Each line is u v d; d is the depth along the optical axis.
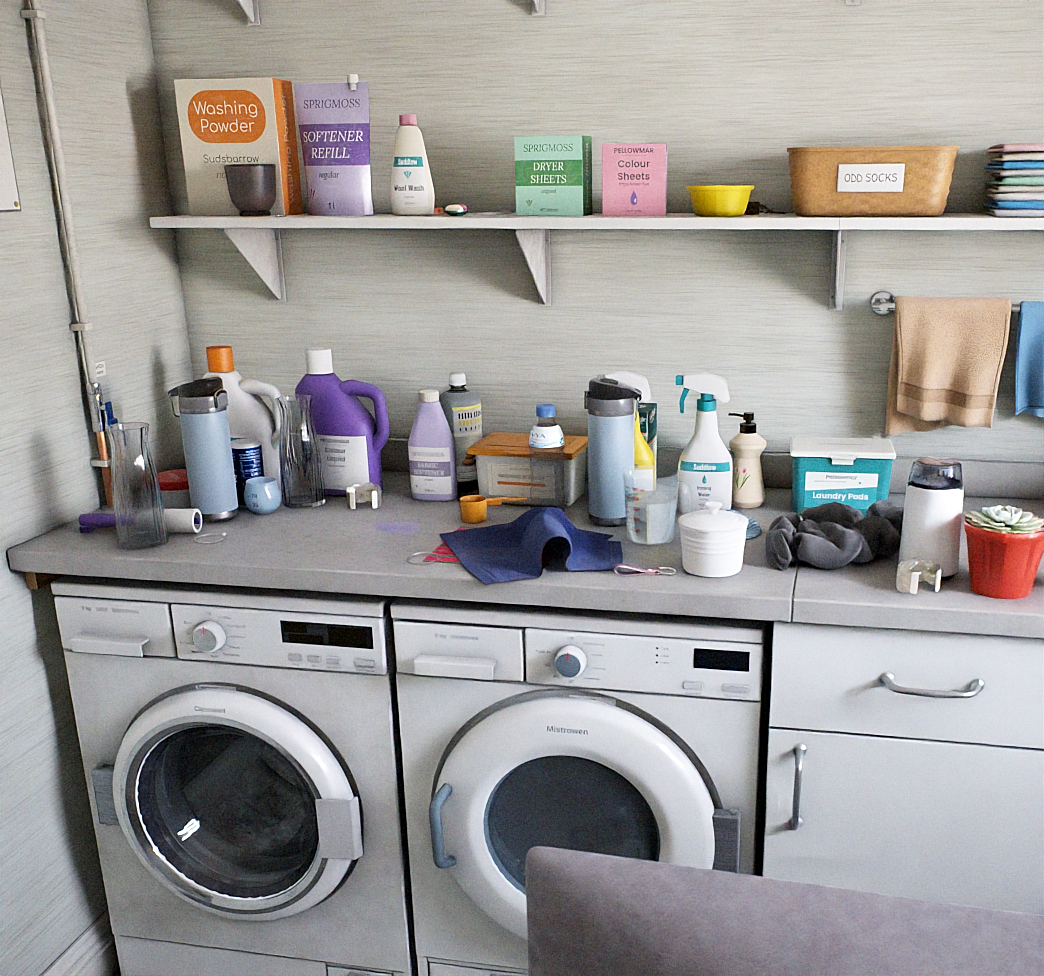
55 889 2.098
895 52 1.990
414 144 2.045
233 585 1.855
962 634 1.657
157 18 2.220
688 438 2.280
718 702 1.784
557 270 2.224
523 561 1.828
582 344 2.261
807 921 1.273
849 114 2.036
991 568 1.654
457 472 2.224
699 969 1.275
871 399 2.186
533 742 1.823
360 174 2.094
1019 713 1.678
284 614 1.880
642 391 2.045
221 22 2.199
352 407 2.169
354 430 2.168
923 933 1.247
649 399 2.054
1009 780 1.715
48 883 2.078
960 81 1.985
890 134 2.033
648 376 2.256
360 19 2.147
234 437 2.208
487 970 2.044
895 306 2.047
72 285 2.049
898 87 2.007
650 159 1.969
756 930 1.276
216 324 2.399
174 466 2.399
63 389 2.041
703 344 2.215
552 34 2.090
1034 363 2.026
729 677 1.760
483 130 2.168
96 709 2.024
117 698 2.007
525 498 2.054
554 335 2.266
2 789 1.947
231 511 2.065
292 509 2.141
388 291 2.304
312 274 2.324
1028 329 2.016
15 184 1.892
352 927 2.067
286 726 1.915
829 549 1.773
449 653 1.842
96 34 2.074
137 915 2.159
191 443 2.007
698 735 1.809
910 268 2.098
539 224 1.960
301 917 2.083
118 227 2.169
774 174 2.092
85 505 2.120
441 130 2.183
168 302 2.343
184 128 2.125
